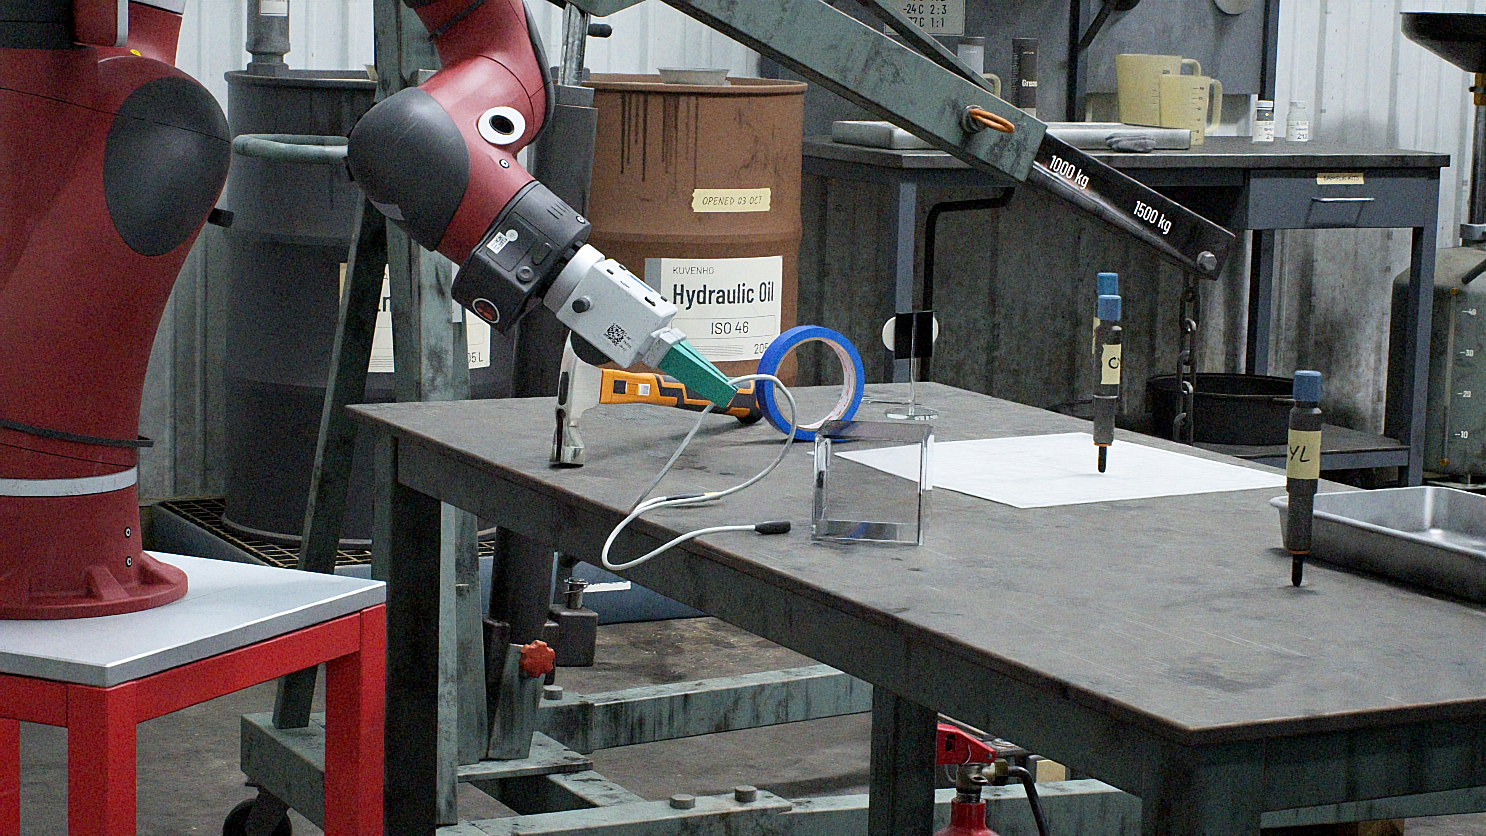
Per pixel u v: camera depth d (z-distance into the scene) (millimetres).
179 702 2136
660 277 6161
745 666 5756
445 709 3868
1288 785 1775
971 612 1997
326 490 4210
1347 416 7873
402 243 4006
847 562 2154
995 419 2872
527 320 4103
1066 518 2356
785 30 4199
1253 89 7534
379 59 4005
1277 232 7696
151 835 4538
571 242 2250
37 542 2213
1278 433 7056
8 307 2202
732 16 4159
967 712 1955
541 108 2355
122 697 2074
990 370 7350
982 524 2319
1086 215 4502
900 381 6460
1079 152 4452
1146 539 2277
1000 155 4382
